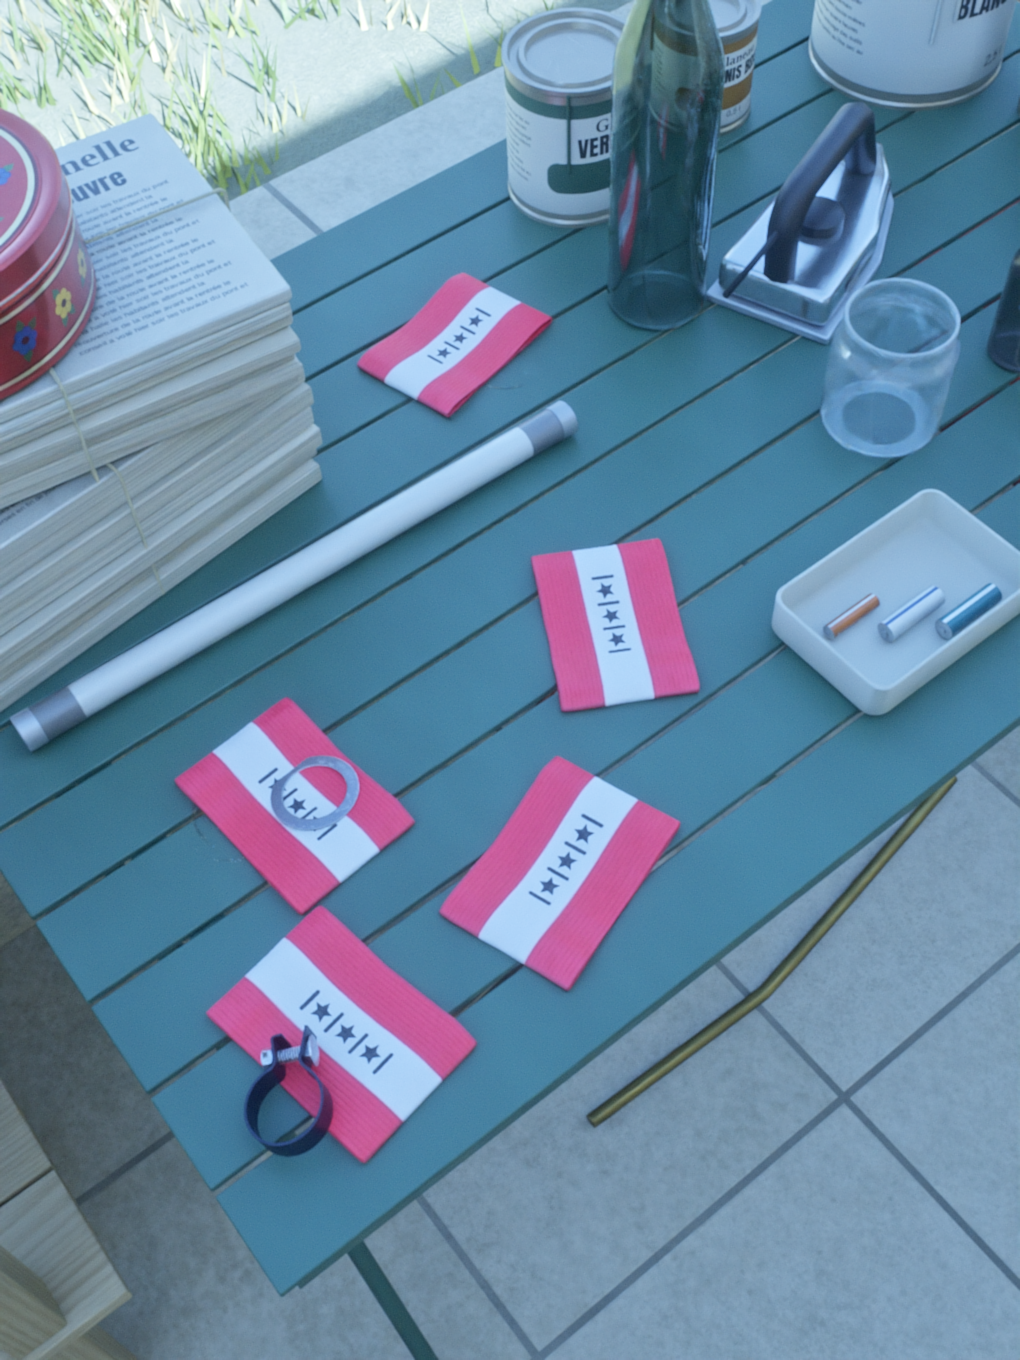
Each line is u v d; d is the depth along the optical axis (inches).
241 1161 31.97
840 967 64.13
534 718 37.99
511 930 34.38
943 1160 59.40
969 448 42.54
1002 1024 62.43
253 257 36.24
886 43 49.61
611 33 46.24
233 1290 57.68
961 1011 62.82
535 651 39.16
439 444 43.42
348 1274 57.84
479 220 48.93
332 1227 31.12
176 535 39.49
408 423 43.94
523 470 42.73
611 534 41.28
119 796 37.17
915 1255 57.43
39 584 37.23
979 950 64.32
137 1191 59.94
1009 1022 62.47
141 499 38.18
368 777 36.93
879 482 41.96
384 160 59.12
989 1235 57.73
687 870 35.42
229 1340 56.67
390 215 49.25
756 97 52.04
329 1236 31.02
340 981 34.03
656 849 35.41
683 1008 63.37
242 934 34.94
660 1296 56.95
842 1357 55.51
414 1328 53.85
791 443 42.91
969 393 43.74
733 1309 56.59
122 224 37.13
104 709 38.66
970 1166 59.23
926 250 47.28
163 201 37.57
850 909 65.62
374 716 38.21
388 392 44.68
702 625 39.42
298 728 37.78
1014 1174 58.99
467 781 37.03
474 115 60.52
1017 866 66.47
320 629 39.90
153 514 38.84
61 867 36.12
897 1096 60.90
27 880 35.95
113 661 38.39
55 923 35.29
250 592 39.42
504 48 45.86
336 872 35.47
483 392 44.53
